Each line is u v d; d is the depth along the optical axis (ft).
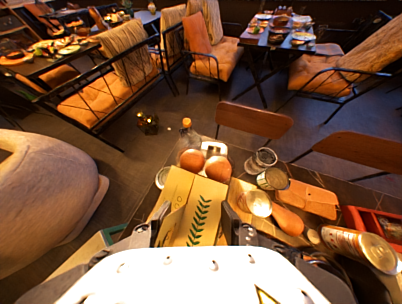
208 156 1.520
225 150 1.403
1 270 1.893
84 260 1.335
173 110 5.605
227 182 1.396
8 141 2.363
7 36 4.751
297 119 4.941
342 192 1.284
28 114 5.895
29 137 2.448
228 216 0.311
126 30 3.076
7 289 2.665
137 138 4.804
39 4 6.863
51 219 2.212
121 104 3.882
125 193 3.667
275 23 4.091
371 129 4.500
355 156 1.621
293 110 5.231
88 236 3.122
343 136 1.473
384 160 1.505
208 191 0.427
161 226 0.269
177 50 5.146
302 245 1.069
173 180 0.485
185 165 0.516
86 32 4.406
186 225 0.406
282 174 1.175
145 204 1.313
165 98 6.127
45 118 5.734
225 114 1.960
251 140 4.491
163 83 6.895
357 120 4.763
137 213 1.270
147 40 3.625
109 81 4.264
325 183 1.341
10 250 1.840
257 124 1.859
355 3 4.633
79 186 2.694
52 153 2.445
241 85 6.422
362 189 1.291
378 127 4.533
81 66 8.625
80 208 2.714
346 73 3.559
